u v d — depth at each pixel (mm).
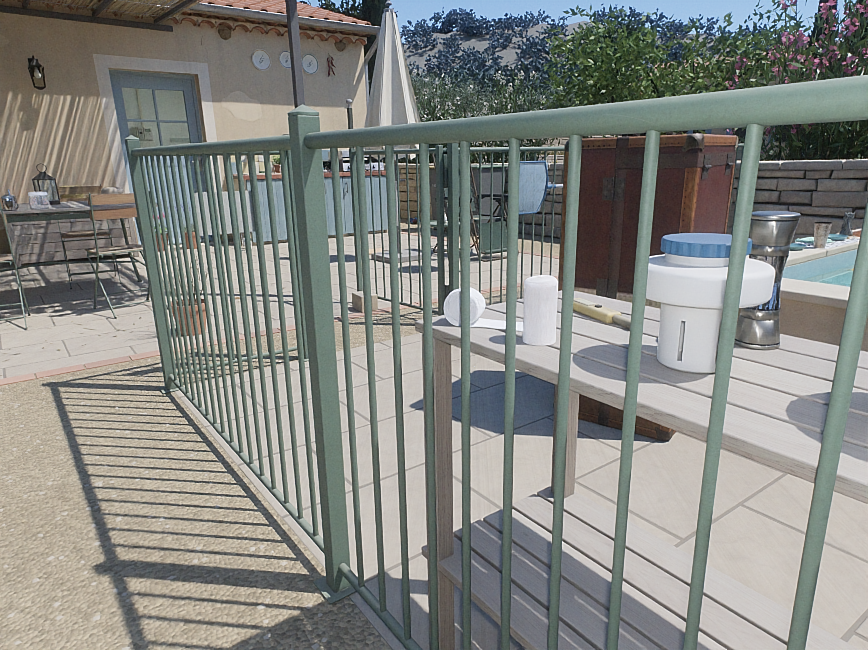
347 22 8137
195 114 7634
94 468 2168
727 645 966
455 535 1255
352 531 1766
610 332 984
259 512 1874
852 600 1476
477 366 3122
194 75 7495
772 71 7901
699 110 542
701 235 806
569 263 710
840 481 547
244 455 2058
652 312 1102
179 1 6063
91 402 2761
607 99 9478
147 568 1632
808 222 5418
